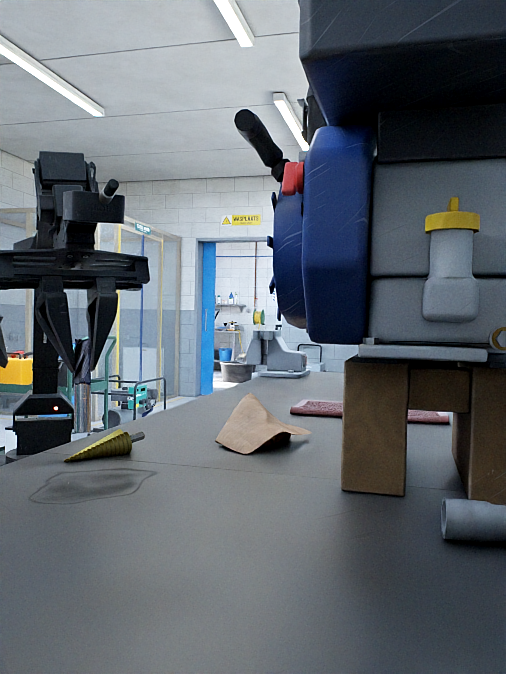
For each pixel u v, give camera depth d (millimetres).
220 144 6312
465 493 549
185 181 7897
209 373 8110
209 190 7811
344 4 409
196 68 4423
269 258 12128
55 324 545
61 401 992
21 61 4200
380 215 511
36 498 503
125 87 4818
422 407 535
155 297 8054
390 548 410
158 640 285
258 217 7640
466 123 497
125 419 5133
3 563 370
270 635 292
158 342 7354
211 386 8107
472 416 515
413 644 287
